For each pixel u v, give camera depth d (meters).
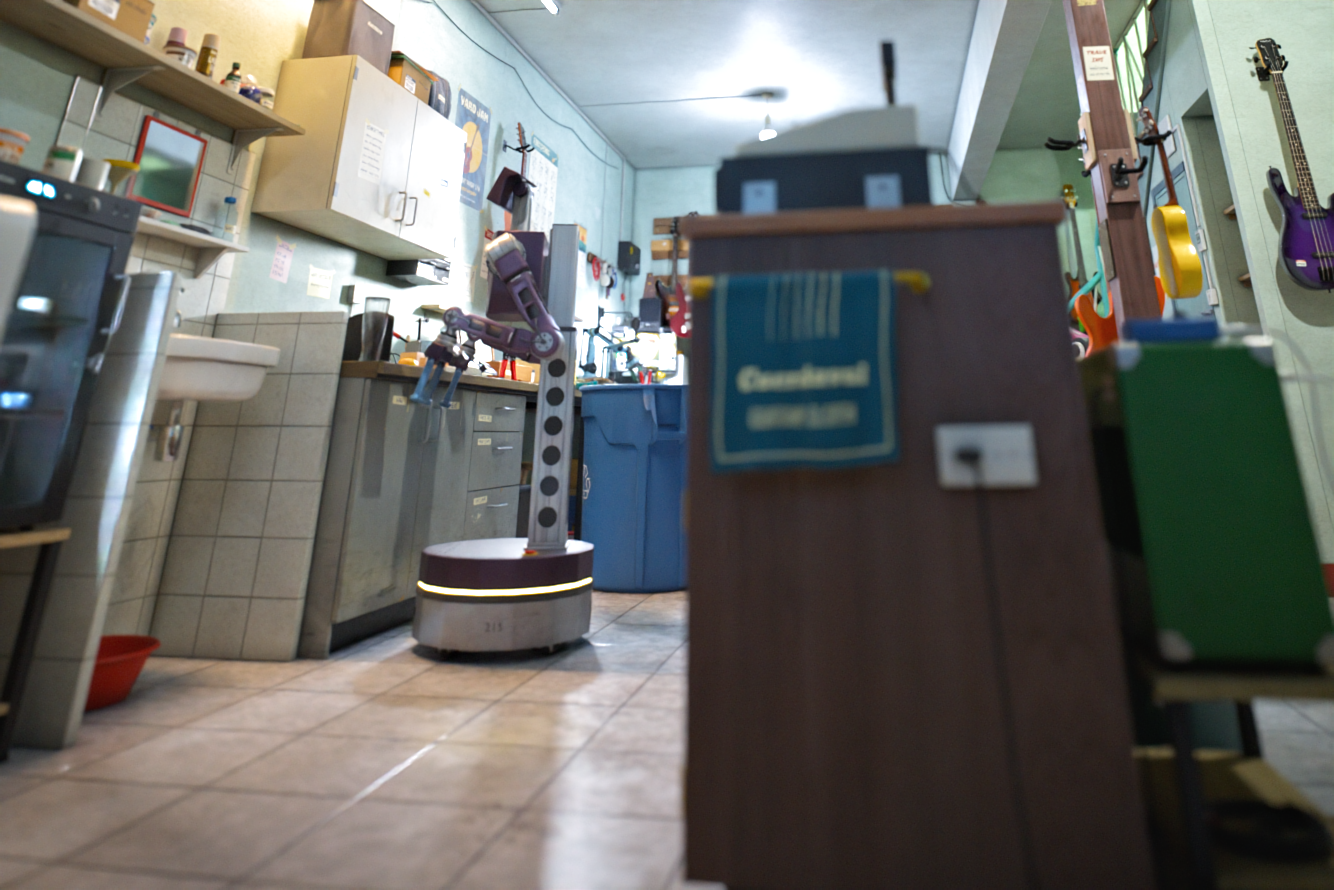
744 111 6.698
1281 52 4.016
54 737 1.748
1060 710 1.045
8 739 1.679
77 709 1.775
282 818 1.429
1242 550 1.135
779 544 1.165
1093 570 1.095
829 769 1.060
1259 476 1.163
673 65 5.862
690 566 1.172
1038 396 1.184
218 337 2.810
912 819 1.028
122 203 2.039
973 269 1.262
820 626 1.120
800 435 1.156
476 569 2.456
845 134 1.393
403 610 2.904
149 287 2.109
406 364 2.875
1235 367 1.219
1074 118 6.895
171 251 2.677
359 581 2.579
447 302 4.414
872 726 1.070
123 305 1.976
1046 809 1.011
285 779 1.589
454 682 2.208
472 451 3.351
